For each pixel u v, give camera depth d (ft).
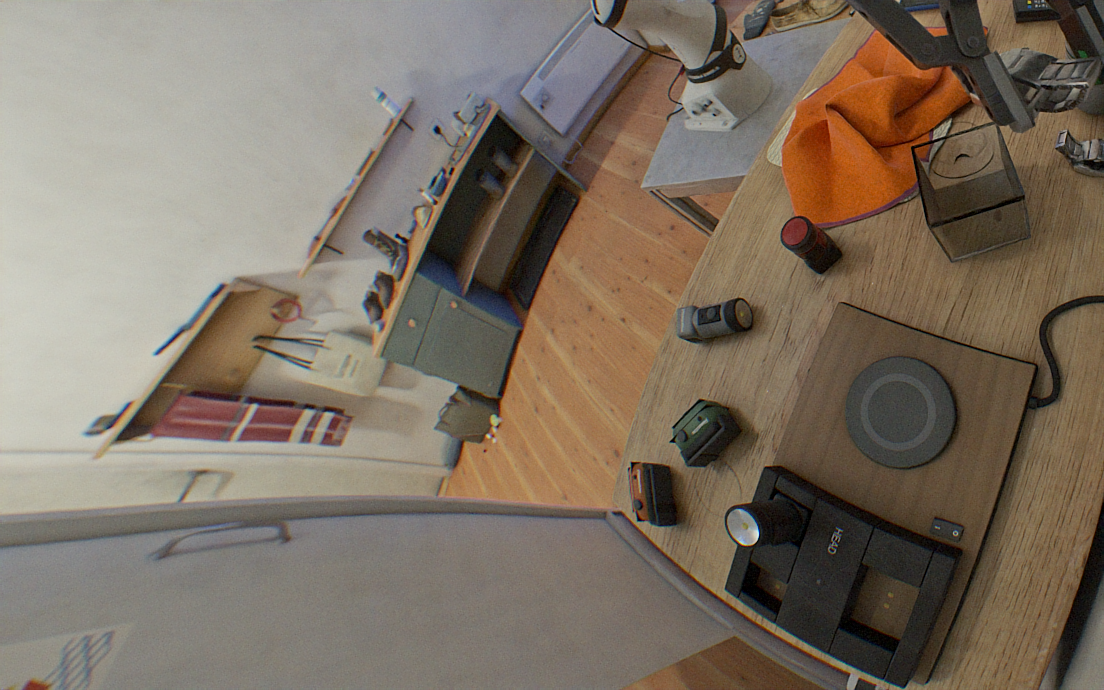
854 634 0.453
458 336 2.153
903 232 1.248
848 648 0.420
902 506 0.730
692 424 0.789
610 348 3.507
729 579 0.503
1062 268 1.128
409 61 1.968
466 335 2.309
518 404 2.685
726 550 0.633
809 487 0.726
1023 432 0.870
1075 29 0.625
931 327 1.060
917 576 0.568
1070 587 0.603
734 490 0.764
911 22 0.541
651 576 1.541
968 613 0.570
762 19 4.459
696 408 0.823
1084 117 1.445
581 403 2.967
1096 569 0.747
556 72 5.084
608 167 5.471
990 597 0.600
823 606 0.496
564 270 4.230
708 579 0.552
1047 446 0.842
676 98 6.286
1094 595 0.642
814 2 4.294
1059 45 1.687
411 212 1.938
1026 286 1.107
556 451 2.420
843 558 0.589
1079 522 0.713
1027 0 1.788
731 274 1.199
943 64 0.585
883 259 1.198
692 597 1.581
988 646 0.500
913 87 1.466
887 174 1.288
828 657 0.443
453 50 2.842
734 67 2.248
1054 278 1.112
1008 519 0.735
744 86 2.355
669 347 1.037
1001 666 0.455
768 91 2.533
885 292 1.133
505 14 3.840
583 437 2.671
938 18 1.896
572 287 4.046
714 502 0.730
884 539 0.626
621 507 0.641
